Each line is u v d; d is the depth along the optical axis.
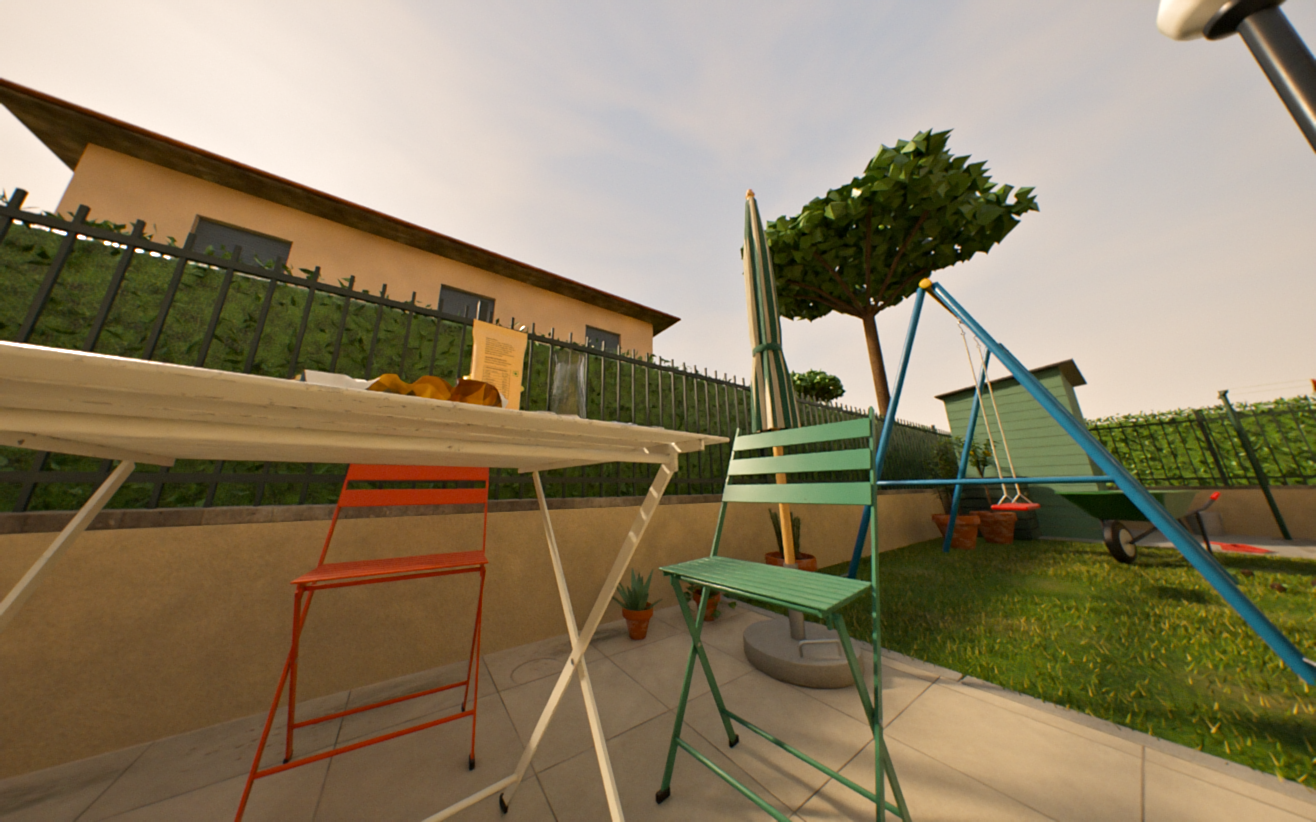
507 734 0.905
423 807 0.698
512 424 0.300
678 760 0.811
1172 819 0.655
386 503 1.044
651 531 1.898
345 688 1.111
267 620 1.047
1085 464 4.097
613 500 1.805
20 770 0.790
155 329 1.101
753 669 1.214
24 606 0.834
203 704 0.950
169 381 0.175
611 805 0.455
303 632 1.084
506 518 1.491
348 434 0.248
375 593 1.200
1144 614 1.679
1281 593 1.899
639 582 1.592
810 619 1.667
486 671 1.223
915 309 2.202
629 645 1.413
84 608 0.879
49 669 0.835
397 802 0.710
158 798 0.727
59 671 0.842
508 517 1.496
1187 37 1.076
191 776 0.782
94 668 0.869
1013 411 4.639
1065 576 2.388
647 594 1.404
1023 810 0.676
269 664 1.032
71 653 0.856
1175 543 1.319
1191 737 0.865
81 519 0.417
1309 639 1.392
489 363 0.467
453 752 0.845
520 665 1.262
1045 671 1.178
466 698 0.992
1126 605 1.806
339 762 0.818
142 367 0.159
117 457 0.427
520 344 0.510
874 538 0.698
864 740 0.868
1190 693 1.045
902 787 0.731
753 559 2.311
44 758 0.809
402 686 1.135
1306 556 2.836
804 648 1.218
